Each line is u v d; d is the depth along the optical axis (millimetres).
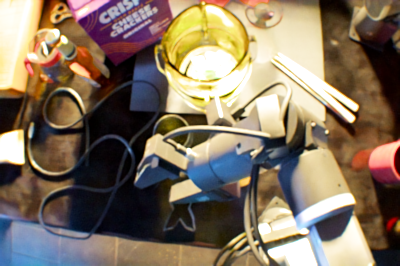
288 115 271
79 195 639
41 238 1377
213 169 341
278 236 432
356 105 609
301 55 640
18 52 640
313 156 260
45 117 668
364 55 631
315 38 643
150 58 668
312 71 633
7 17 659
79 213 634
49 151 661
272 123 268
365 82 622
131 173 632
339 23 648
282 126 262
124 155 637
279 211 539
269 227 464
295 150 277
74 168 643
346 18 648
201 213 613
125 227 621
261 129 269
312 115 296
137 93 658
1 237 1395
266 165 324
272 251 428
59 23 709
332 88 627
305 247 413
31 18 674
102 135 655
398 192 580
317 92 618
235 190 420
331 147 609
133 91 659
